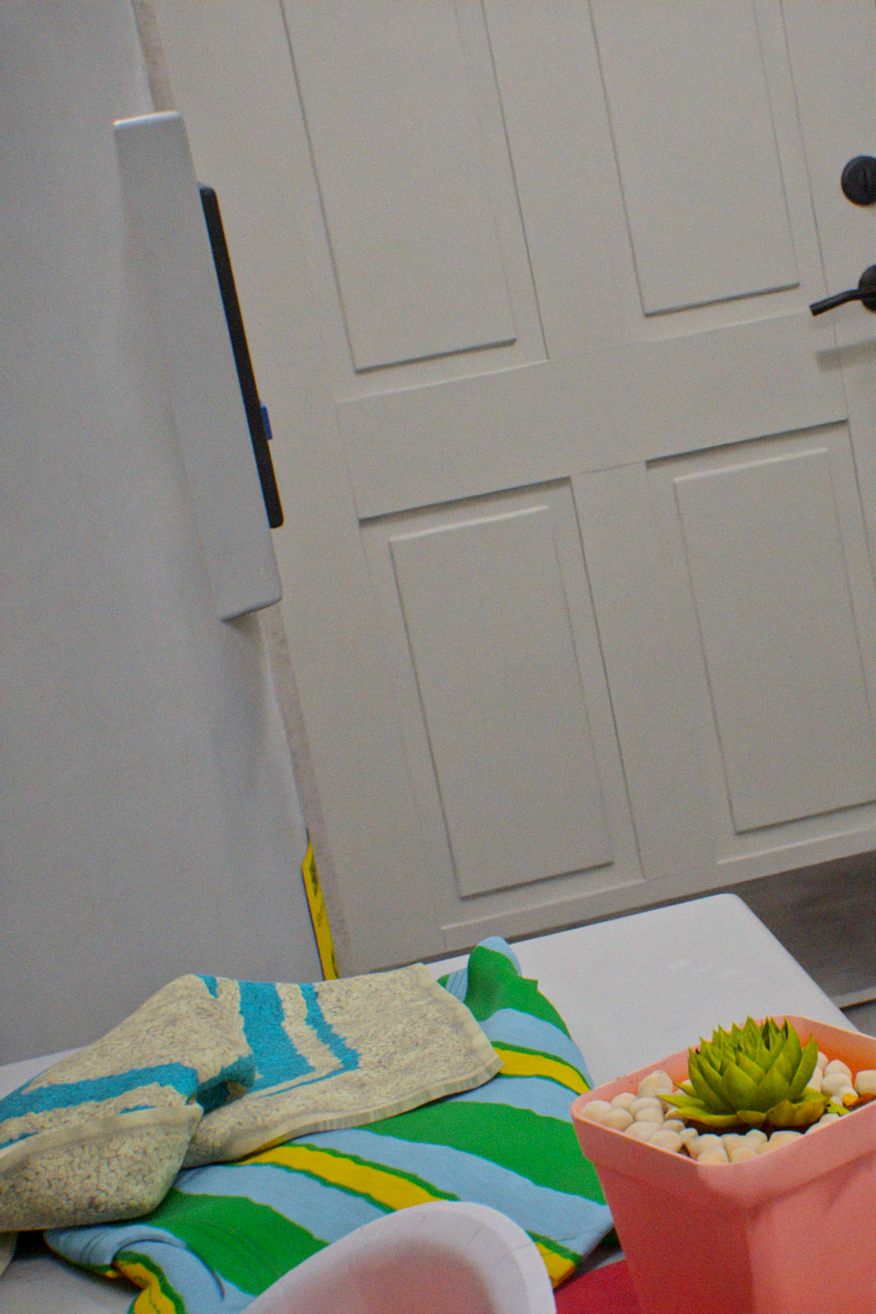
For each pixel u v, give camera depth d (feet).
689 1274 2.428
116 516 4.941
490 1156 3.001
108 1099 3.181
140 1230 2.978
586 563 11.898
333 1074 3.353
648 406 11.840
